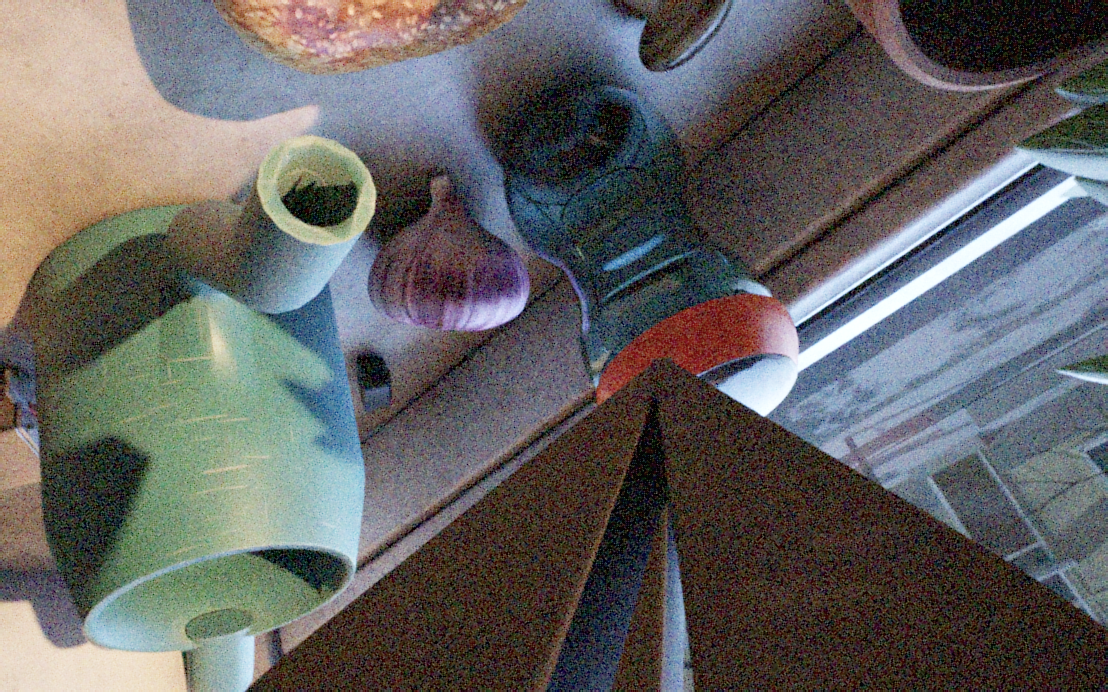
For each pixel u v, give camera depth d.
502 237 0.352
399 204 0.315
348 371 0.397
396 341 0.389
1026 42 0.197
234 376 0.246
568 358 0.375
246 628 0.282
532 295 0.396
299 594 0.291
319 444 0.252
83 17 0.219
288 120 0.267
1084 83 0.119
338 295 0.347
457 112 0.287
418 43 0.226
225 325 0.255
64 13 0.217
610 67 0.294
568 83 0.293
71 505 0.230
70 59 0.227
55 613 0.454
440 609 0.052
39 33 0.219
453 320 0.294
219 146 0.267
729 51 0.307
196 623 0.281
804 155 0.322
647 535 0.071
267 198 0.106
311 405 0.258
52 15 0.216
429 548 0.060
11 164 0.248
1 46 0.219
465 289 0.290
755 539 0.050
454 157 0.304
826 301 0.324
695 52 0.260
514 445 0.386
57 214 0.268
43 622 0.447
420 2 0.214
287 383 0.255
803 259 0.318
